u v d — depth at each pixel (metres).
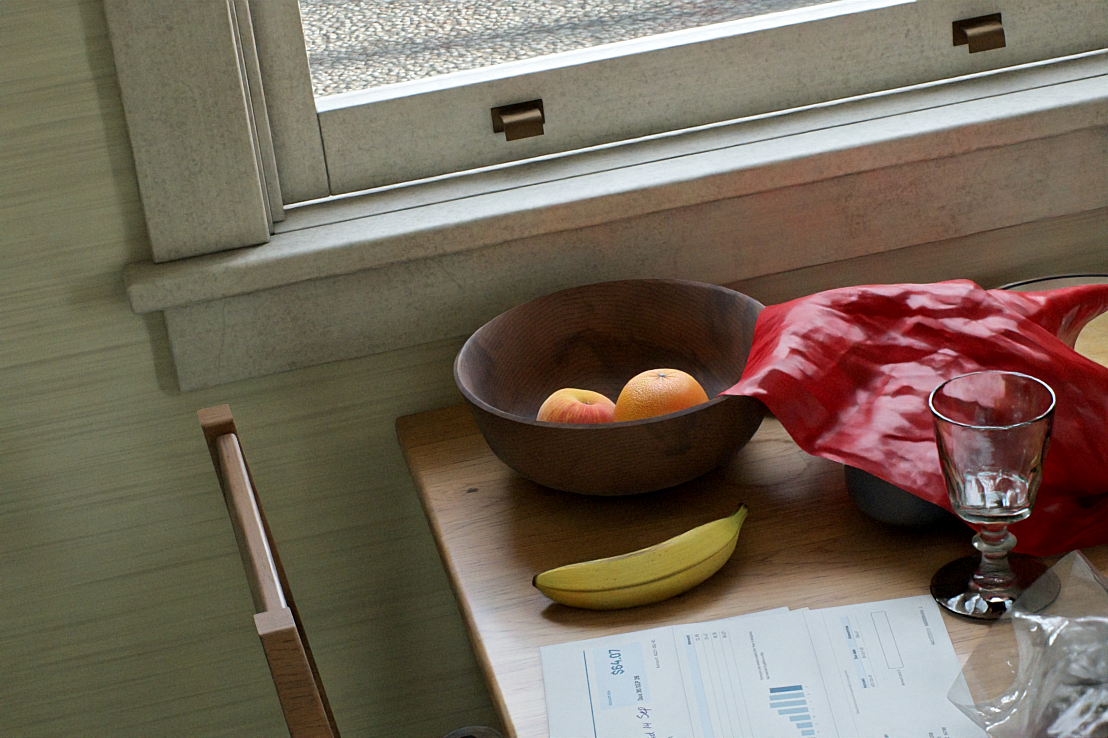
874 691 1.770
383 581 2.309
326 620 2.313
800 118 2.247
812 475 2.045
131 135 2.077
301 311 2.170
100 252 2.132
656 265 2.222
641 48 2.221
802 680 1.789
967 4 2.260
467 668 2.364
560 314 2.155
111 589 2.256
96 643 2.274
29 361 2.157
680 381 2.015
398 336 2.198
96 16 2.053
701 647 1.837
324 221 2.166
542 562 1.975
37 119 2.076
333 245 2.121
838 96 2.269
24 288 2.130
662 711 1.771
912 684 1.773
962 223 2.267
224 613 2.289
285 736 2.352
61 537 2.227
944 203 2.256
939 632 1.825
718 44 2.226
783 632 1.846
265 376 2.207
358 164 2.201
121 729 2.314
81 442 2.195
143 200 2.101
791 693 1.776
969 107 2.224
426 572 2.315
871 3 2.255
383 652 2.338
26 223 2.109
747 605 1.887
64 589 2.247
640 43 2.232
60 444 2.192
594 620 1.893
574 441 1.951
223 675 2.314
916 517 1.924
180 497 2.235
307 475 2.252
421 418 2.210
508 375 2.125
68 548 2.232
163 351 2.178
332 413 2.233
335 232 2.142
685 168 2.177
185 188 2.104
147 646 2.286
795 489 2.028
